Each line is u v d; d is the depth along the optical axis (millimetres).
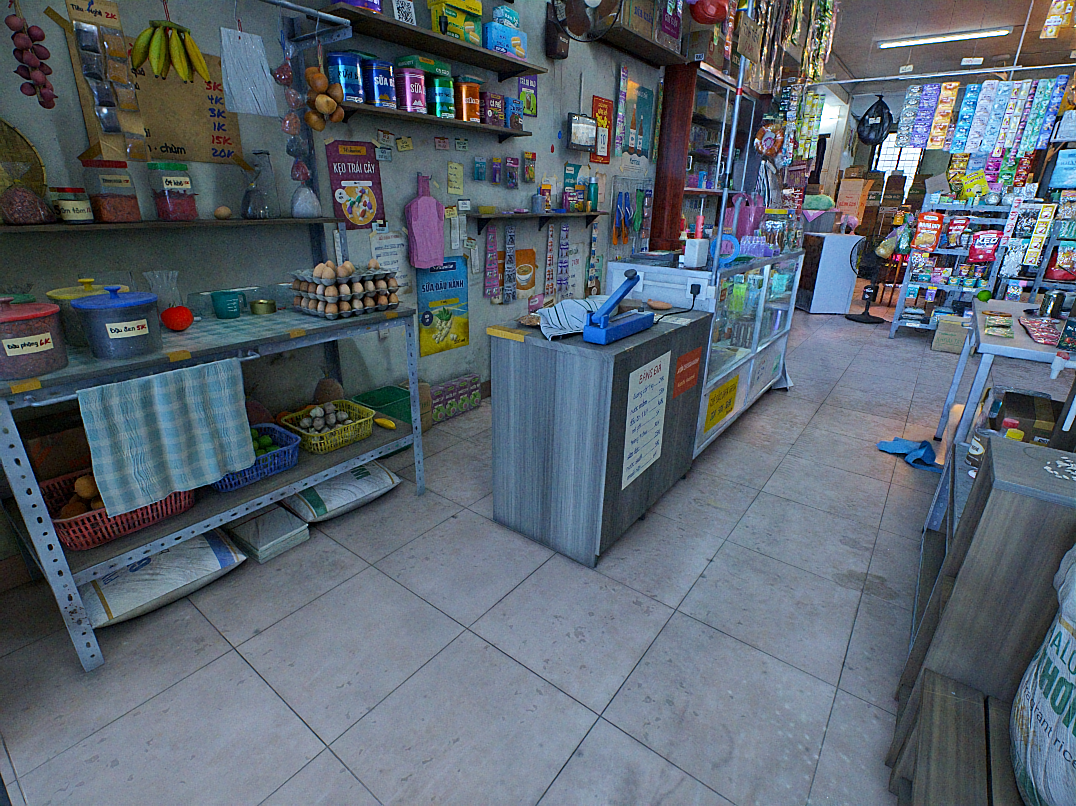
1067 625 732
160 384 1278
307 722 1241
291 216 2053
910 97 4234
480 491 2231
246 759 1155
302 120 1993
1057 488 875
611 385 1533
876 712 1297
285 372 2185
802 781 1138
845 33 5780
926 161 10769
